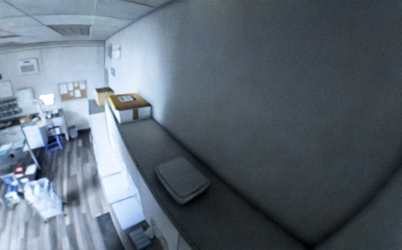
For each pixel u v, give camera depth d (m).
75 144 3.423
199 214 0.506
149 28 0.992
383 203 0.183
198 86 0.695
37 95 2.569
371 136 0.238
